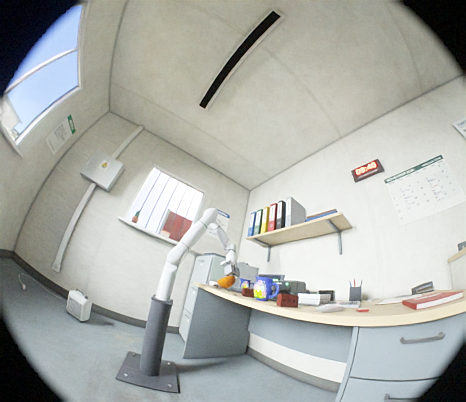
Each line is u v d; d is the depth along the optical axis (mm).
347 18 312
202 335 942
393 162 774
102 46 471
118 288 1048
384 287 567
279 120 1403
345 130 1257
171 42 732
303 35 593
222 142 1821
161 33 628
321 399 316
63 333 272
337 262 944
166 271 783
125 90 1146
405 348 96
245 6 446
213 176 2251
